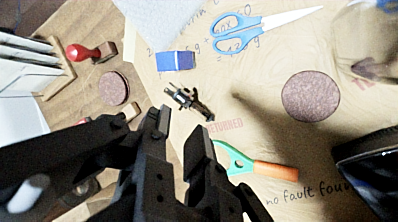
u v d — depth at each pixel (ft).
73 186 0.276
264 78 0.998
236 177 1.160
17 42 1.358
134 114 1.280
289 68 0.948
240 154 1.091
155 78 1.242
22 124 2.138
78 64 1.472
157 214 0.209
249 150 1.099
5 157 0.192
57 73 1.482
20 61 1.286
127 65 1.307
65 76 1.464
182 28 1.110
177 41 1.138
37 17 5.668
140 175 0.250
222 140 1.149
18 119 2.116
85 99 1.515
